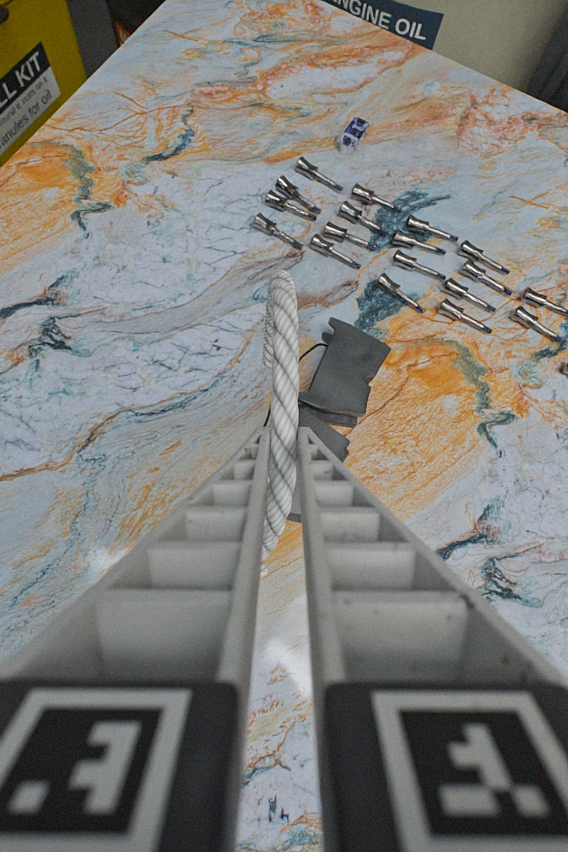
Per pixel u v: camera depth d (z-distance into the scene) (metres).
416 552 0.091
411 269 0.517
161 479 0.440
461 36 0.845
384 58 0.620
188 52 0.599
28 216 0.513
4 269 0.492
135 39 0.600
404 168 0.568
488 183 0.570
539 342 0.510
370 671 0.079
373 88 0.603
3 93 1.192
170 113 0.568
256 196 0.541
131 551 0.090
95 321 0.482
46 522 0.422
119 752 0.050
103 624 0.077
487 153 0.584
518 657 0.065
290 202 0.542
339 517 0.107
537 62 0.995
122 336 0.479
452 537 0.443
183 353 0.478
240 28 0.618
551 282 0.534
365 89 0.601
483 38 0.853
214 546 0.092
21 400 0.453
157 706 0.056
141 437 0.450
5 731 0.053
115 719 0.054
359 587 0.093
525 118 0.606
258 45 0.611
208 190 0.539
